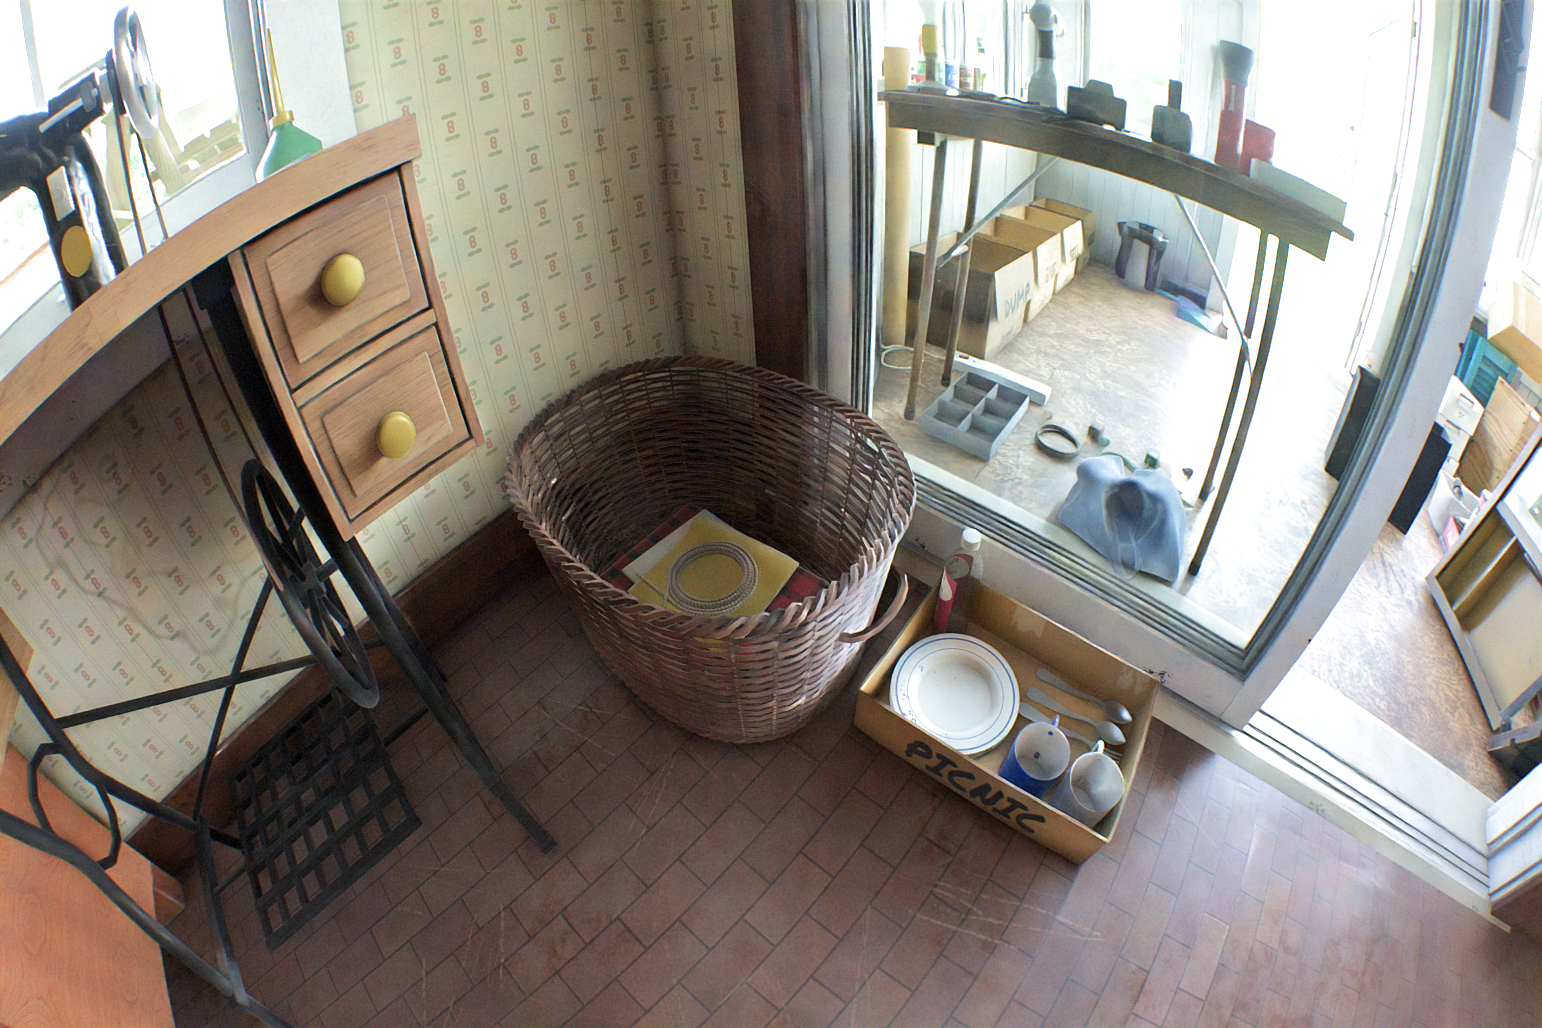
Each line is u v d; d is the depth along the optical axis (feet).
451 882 1.983
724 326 3.439
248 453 1.766
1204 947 1.438
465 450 1.271
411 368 1.062
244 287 0.677
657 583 2.973
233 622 1.876
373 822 2.147
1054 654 2.617
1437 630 2.064
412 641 2.373
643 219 3.096
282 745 1.862
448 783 2.363
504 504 3.141
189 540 1.582
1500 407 2.369
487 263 2.468
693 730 2.568
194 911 1.446
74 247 0.451
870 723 2.456
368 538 2.470
